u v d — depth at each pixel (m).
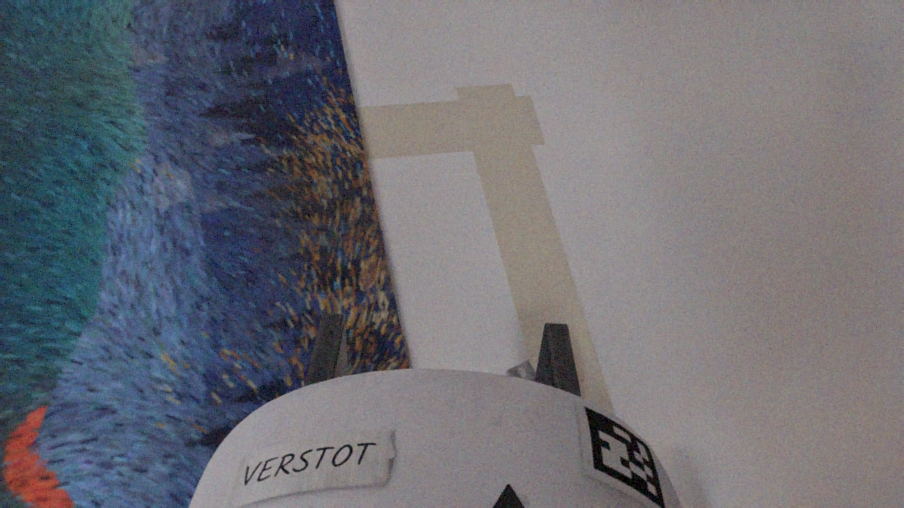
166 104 0.384
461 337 0.355
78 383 0.313
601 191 0.409
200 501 0.092
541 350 0.132
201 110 0.386
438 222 0.382
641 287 0.385
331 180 0.380
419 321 0.355
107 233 0.346
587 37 0.462
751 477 0.348
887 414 0.375
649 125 0.437
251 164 0.377
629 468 0.092
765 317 0.390
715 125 0.446
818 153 0.450
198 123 0.383
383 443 0.086
